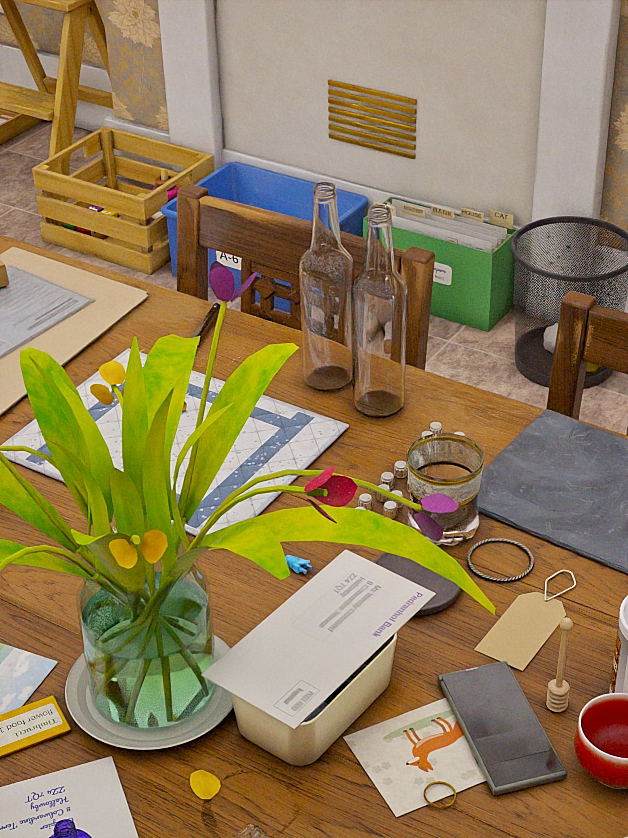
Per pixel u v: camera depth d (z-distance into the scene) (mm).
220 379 1900
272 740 1371
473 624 1527
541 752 1374
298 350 1951
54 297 2054
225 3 3485
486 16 3134
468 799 1345
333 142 3521
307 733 1343
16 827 1327
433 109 3323
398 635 1517
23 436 1801
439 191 3428
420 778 1364
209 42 3530
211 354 1341
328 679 1375
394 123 3392
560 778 1356
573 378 1844
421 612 1533
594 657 1486
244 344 1966
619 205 3205
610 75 3037
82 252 3700
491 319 3364
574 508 1667
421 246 3350
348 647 1409
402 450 1771
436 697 1447
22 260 2146
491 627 1523
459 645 1503
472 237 3293
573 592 1564
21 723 1423
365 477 1729
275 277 2042
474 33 3170
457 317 3397
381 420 1821
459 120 3301
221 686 1372
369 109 3409
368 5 3277
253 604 1559
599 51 2994
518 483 1706
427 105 3326
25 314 2020
